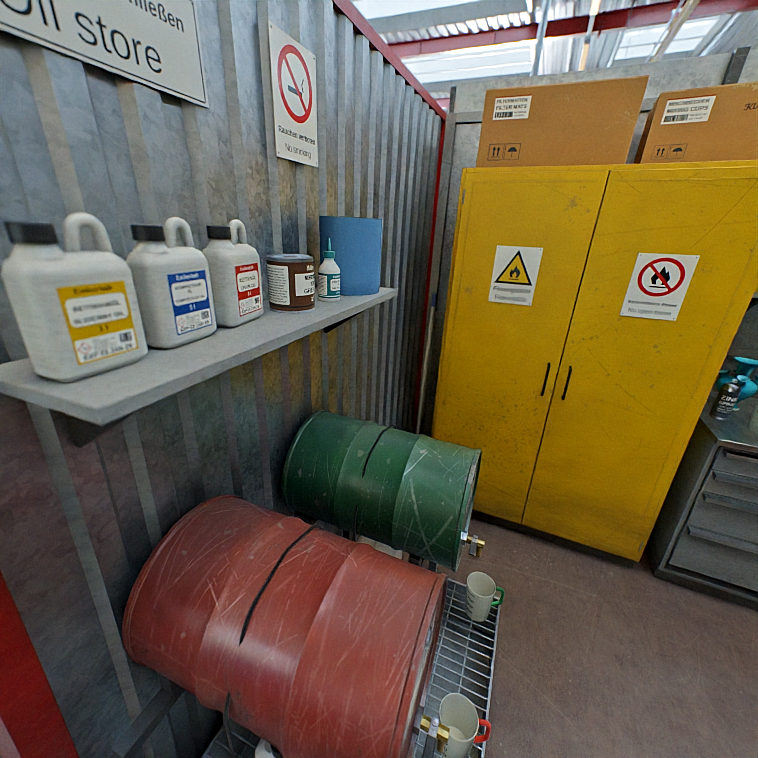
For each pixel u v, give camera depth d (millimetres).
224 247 699
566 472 1994
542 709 1467
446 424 2177
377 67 1366
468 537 1222
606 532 2021
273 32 879
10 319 544
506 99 1633
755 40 10016
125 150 653
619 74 2040
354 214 1437
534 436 1995
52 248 448
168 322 598
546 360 1841
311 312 909
